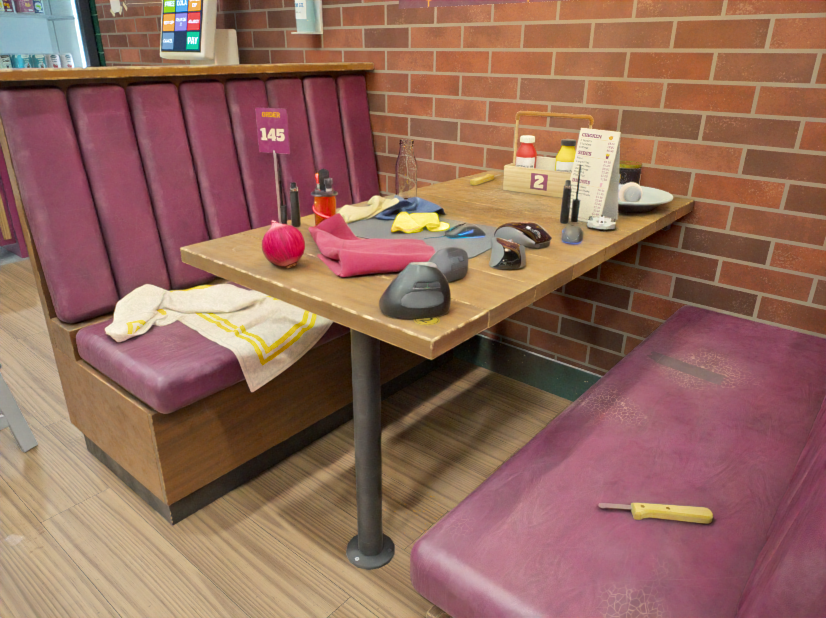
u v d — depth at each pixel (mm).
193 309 1642
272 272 1108
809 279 1546
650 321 1854
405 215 1410
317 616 1309
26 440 1828
